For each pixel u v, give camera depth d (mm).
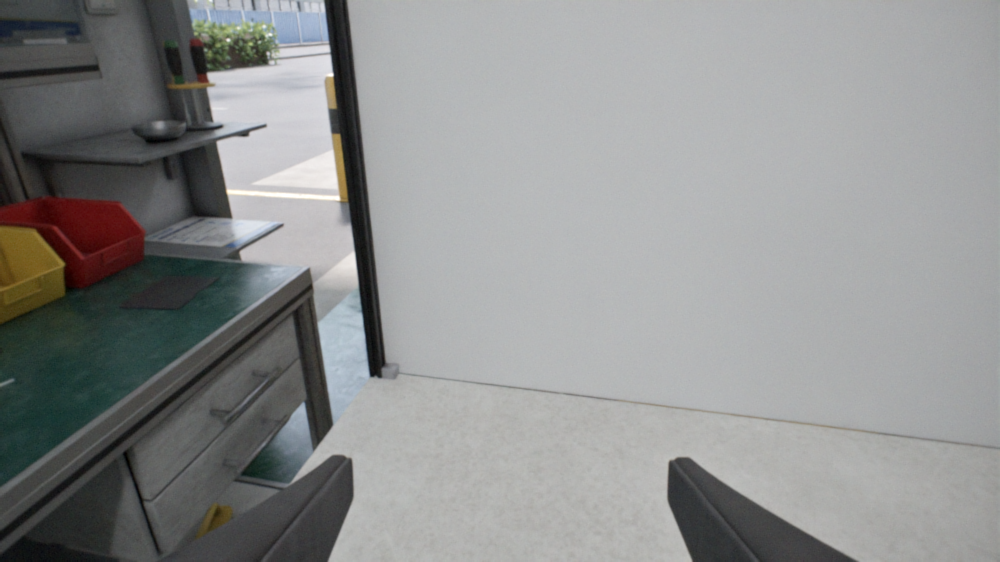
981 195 578
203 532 1174
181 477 866
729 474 642
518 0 602
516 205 692
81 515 842
